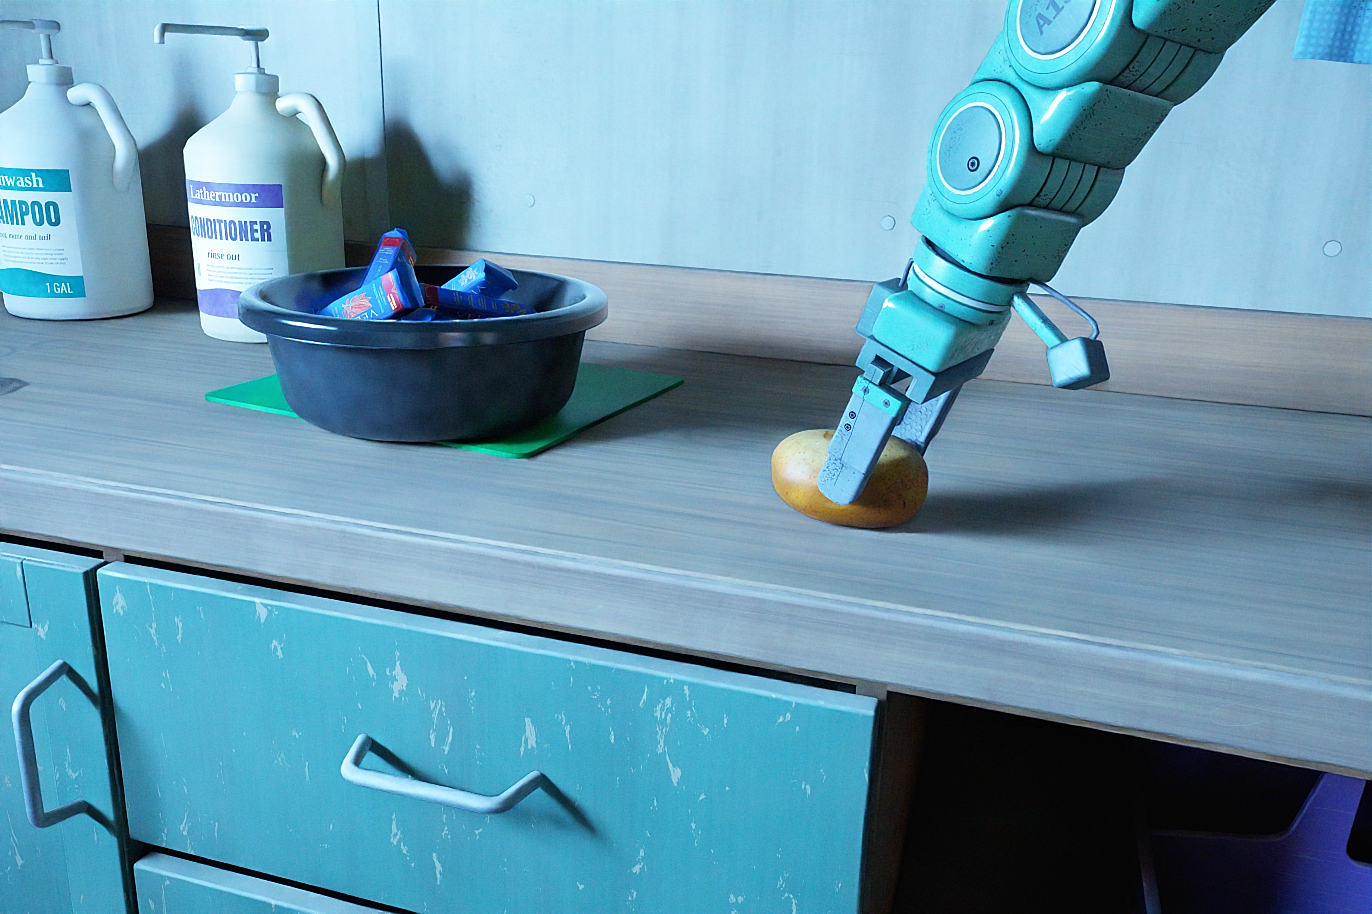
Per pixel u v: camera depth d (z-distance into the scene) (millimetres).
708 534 734
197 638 808
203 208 1184
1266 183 1057
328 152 1195
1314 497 842
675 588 667
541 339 857
